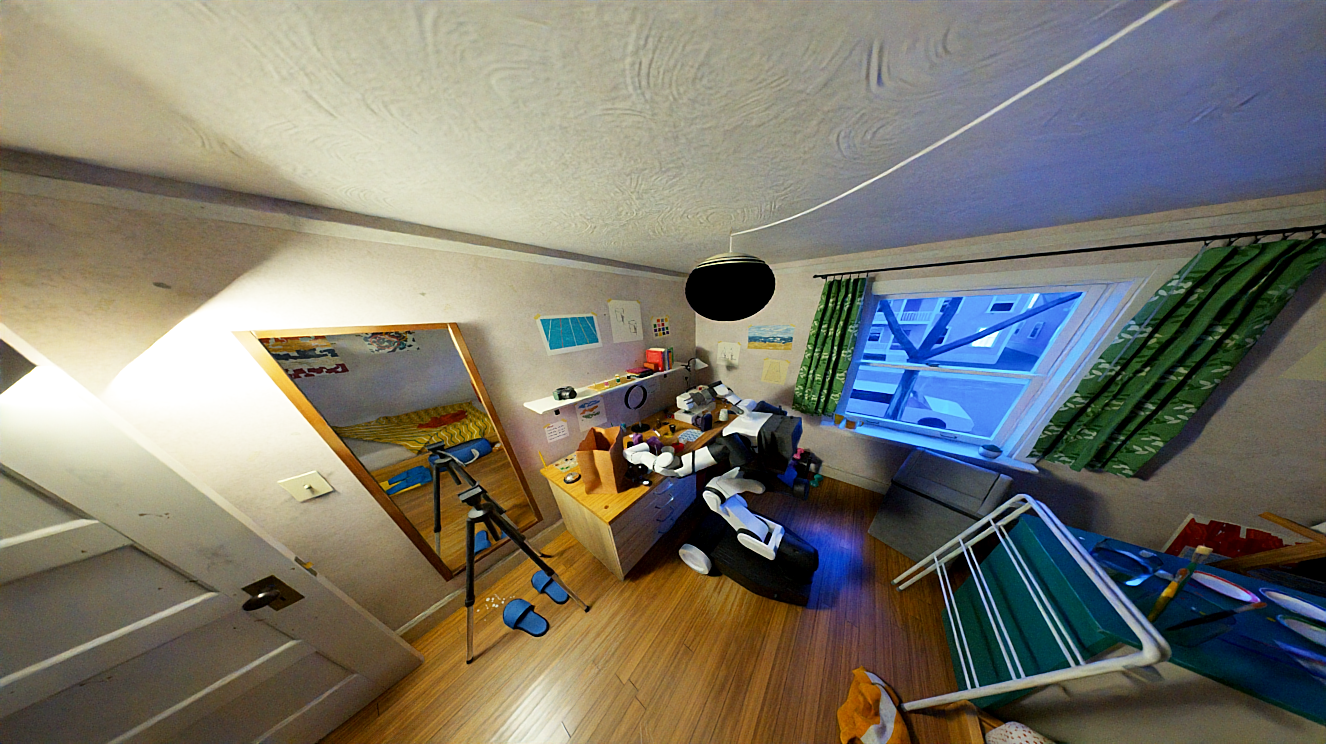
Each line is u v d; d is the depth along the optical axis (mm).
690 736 845
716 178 604
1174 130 479
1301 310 852
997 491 1115
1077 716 668
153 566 562
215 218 583
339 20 266
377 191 619
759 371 2146
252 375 670
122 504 515
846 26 286
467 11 262
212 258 595
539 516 1461
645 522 1344
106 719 566
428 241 854
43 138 418
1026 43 310
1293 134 501
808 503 1841
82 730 549
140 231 532
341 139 440
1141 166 605
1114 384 1085
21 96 342
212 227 587
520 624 1150
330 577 873
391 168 527
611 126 427
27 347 435
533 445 1354
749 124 432
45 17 256
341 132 423
